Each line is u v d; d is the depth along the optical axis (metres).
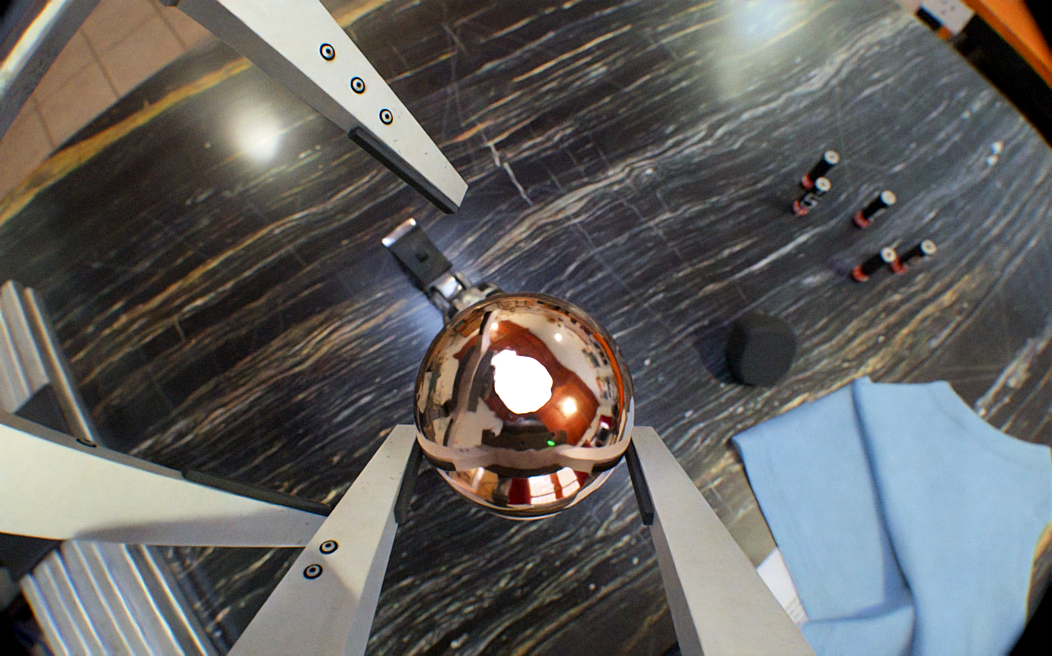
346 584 0.090
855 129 0.504
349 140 0.518
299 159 0.514
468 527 0.410
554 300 0.125
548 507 0.114
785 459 0.413
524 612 0.390
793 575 0.386
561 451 0.108
